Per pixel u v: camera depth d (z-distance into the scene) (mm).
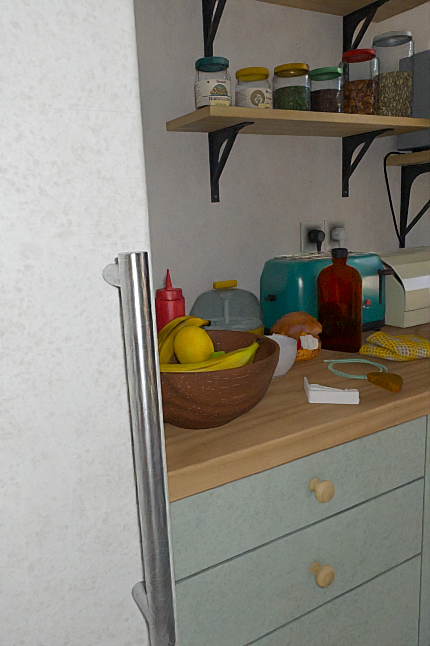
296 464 764
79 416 444
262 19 1267
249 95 1136
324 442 750
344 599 866
